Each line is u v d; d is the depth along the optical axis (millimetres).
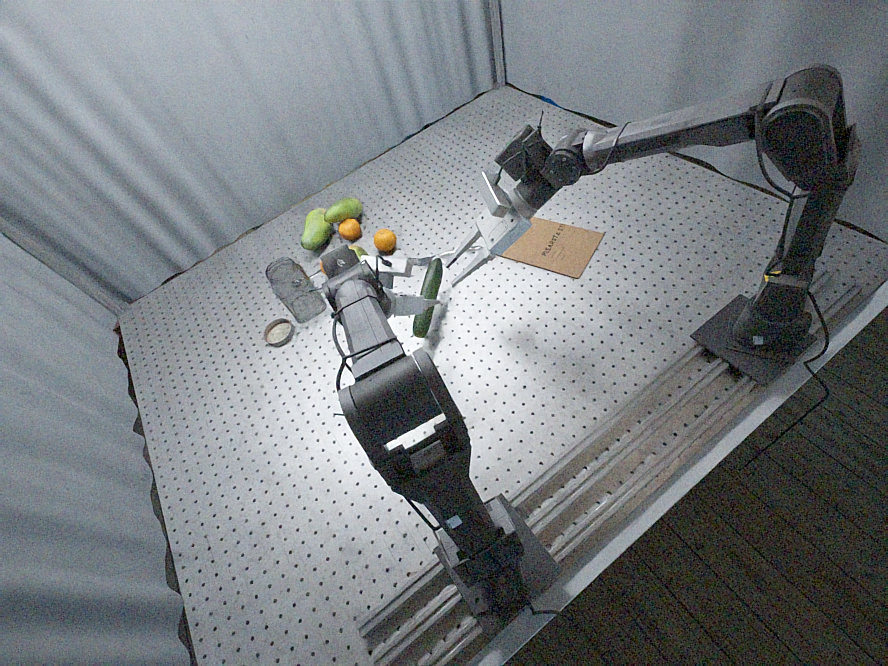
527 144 677
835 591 1207
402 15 1175
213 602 710
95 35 864
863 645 1135
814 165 462
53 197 979
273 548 746
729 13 826
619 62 1085
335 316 503
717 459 675
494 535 479
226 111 1073
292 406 899
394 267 708
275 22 1017
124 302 1195
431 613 619
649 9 938
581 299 905
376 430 341
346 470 792
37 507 597
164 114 1007
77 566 609
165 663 626
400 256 1090
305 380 930
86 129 936
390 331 423
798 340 679
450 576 635
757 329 688
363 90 1236
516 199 735
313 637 651
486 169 1220
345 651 632
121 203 1060
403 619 639
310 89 1149
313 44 1090
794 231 546
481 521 434
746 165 960
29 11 794
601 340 833
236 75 1044
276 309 1075
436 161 1294
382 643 628
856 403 1468
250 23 992
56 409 759
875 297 769
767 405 704
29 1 787
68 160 954
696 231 935
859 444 1397
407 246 1106
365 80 1222
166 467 879
